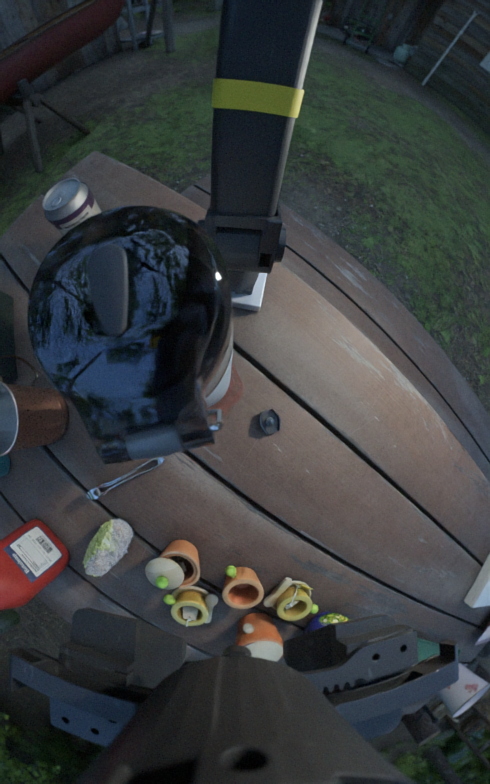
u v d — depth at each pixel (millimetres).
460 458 363
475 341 1274
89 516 286
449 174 1435
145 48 1199
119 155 1072
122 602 278
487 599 325
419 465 350
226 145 115
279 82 77
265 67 68
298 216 703
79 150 1040
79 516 283
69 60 849
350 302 700
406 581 336
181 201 332
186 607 267
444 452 359
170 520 301
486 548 367
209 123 1163
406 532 341
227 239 185
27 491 273
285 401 330
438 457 356
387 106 1455
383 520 337
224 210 161
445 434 361
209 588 299
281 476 323
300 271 687
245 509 314
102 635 57
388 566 334
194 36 1306
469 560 358
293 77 73
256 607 314
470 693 204
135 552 290
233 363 325
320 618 293
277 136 110
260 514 316
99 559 238
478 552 363
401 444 348
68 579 269
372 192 1257
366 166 1278
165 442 83
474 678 245
